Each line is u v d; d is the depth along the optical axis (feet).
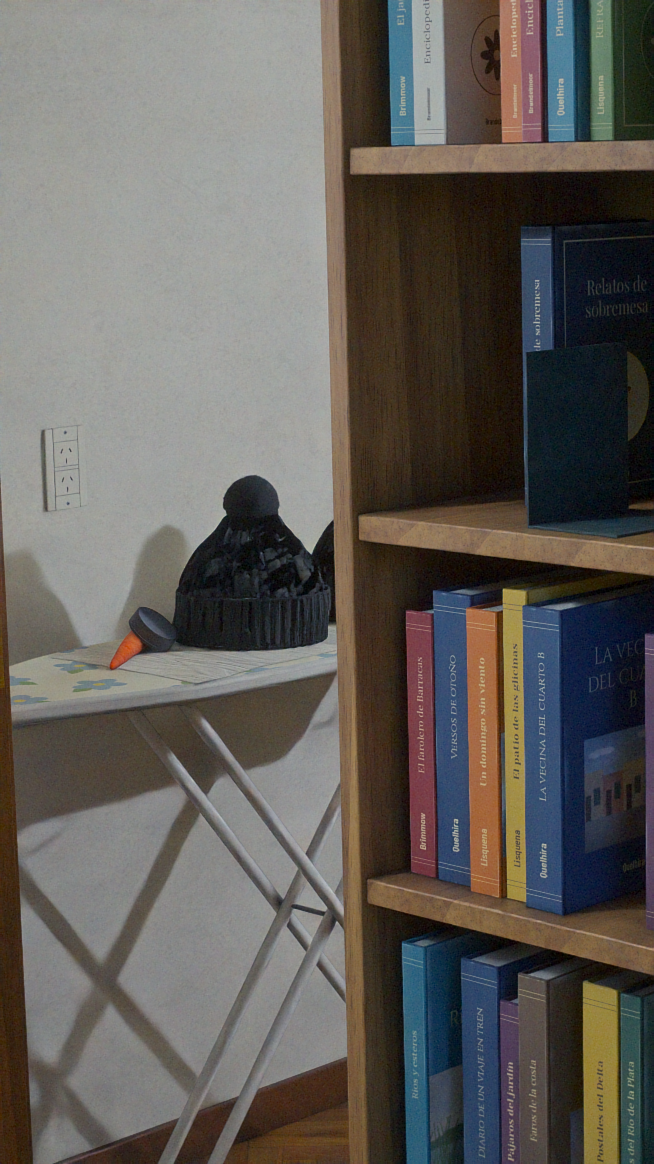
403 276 6.469
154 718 13.170
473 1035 6.521
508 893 6.367
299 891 12.870
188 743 13.351
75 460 12.622
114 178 12.649
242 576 12.056
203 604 12.115
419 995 6.604
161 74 12.793
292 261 13.539
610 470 6.305
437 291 6.561
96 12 12.470
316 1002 14.200
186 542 13.208
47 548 12.579
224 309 13.237
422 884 6.517
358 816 6.546
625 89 5.891
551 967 6.424
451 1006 6.668
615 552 5.872
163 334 12.966
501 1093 6.471
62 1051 12.951
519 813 6.307
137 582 13.003
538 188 6.793
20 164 12.240
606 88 5.872
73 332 12.563
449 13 6.137
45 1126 12.919
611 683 6.260
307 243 13.602
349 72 6.270
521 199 6.751
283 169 13.431
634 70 5.907
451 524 6.224
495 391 6.751
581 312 6.410
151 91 12.759
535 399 6.095
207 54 12.991
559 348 6.137
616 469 6.320
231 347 13.296
